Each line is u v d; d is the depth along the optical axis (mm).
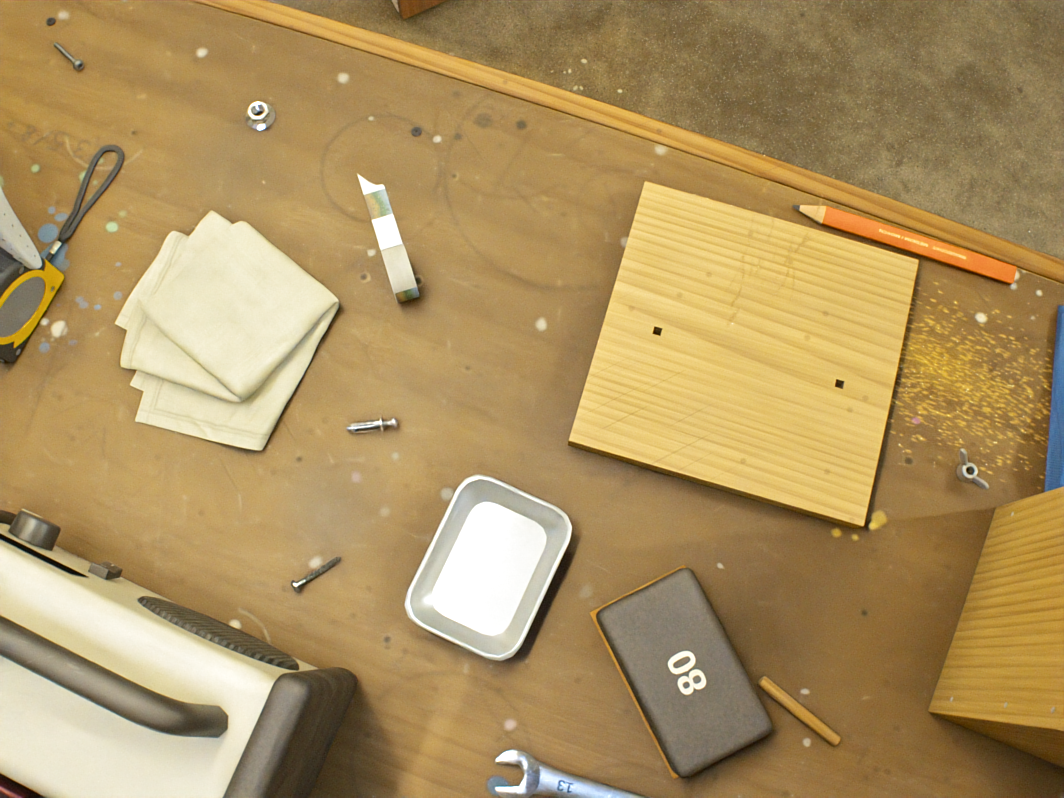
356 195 689
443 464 643
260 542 630
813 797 593
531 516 630
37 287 647
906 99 1739
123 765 455
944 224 686
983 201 1691
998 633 556
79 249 680
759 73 1749
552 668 612
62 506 635
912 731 602
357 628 618
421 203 688
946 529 633
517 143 699
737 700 580
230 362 631
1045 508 564
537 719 604
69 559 572
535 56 1755
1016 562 572
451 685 609
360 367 659
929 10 1786
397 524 634
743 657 614
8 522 602
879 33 1772
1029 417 652
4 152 698
